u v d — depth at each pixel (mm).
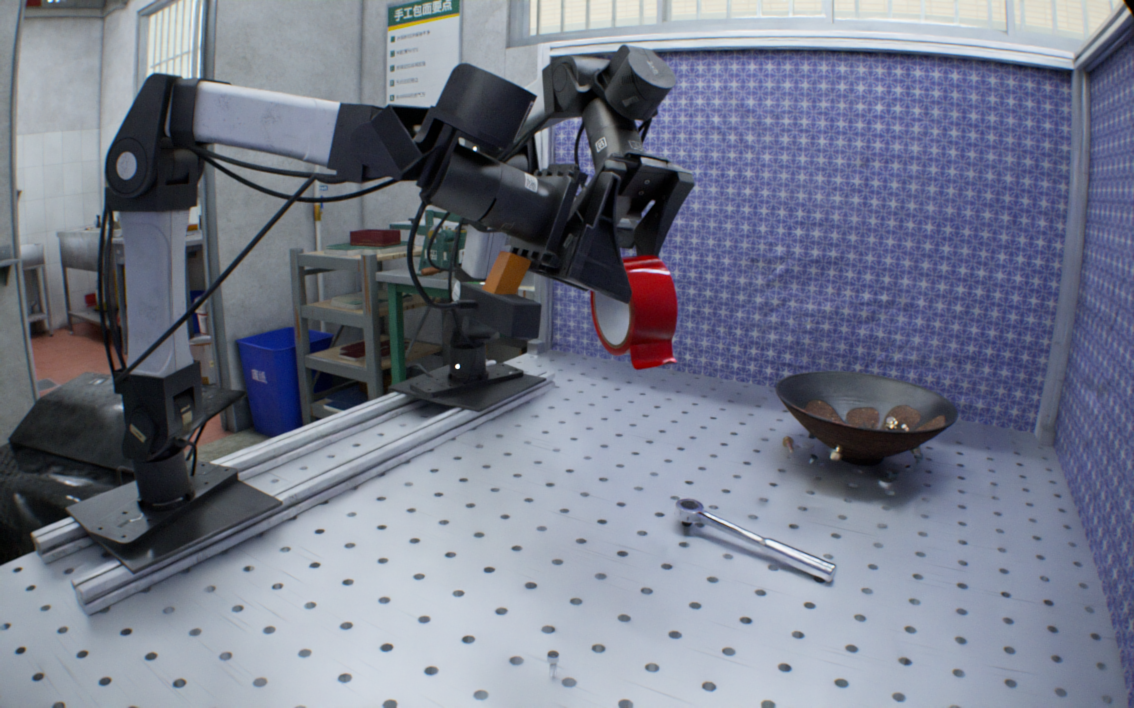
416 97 3125
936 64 980
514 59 2810
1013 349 1021
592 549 711
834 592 623
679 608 608
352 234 2723
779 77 1129
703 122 1224
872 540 717
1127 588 495
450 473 888
